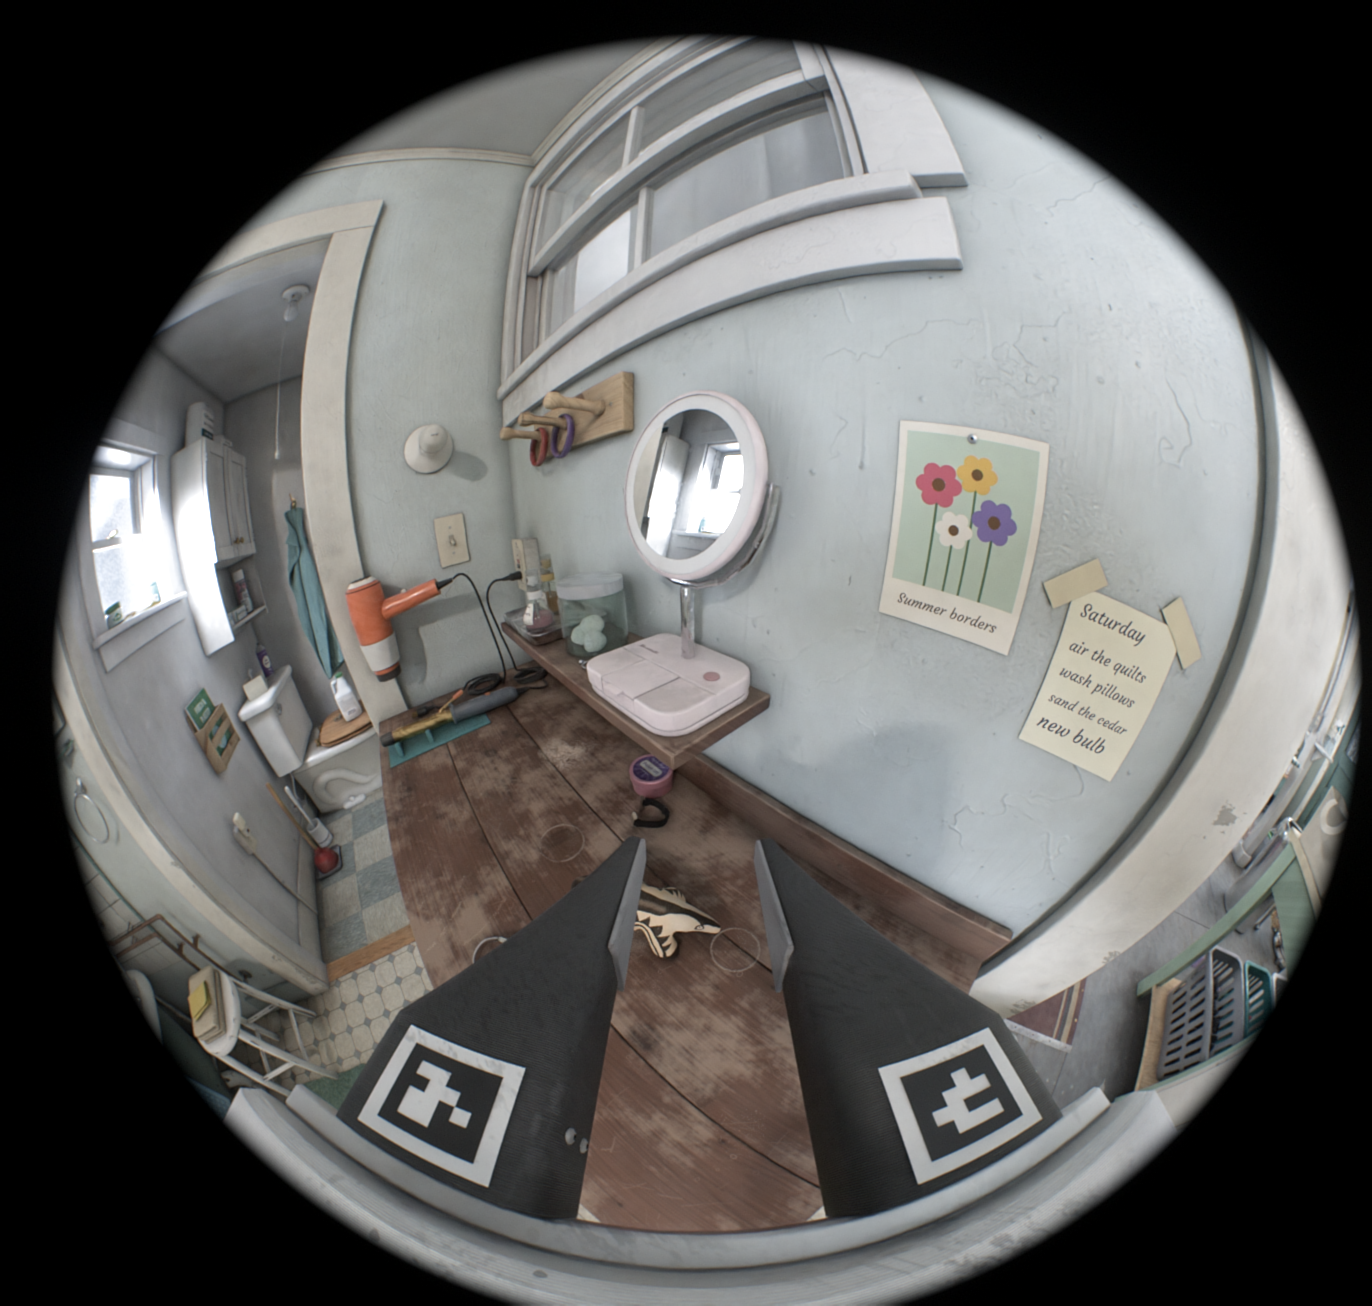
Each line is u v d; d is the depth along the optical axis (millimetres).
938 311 125
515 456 637
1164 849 102
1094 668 150
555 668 428
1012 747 212
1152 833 113
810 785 382
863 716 306
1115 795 149
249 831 524
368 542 511
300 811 1030
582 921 56
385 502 506
